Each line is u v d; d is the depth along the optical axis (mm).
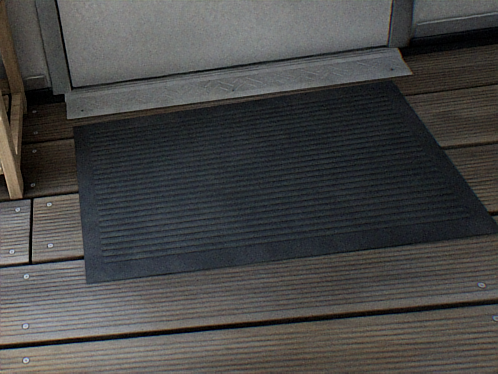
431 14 1358
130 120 1365
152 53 1420
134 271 1073
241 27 1381
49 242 1155
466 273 970
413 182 1109
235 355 936
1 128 1164
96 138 1337
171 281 1050
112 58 1429
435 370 871
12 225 1202
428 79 1308
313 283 1002
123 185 1221
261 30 1384
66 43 1413
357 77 1345
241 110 1323
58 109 1442
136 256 1091
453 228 1028
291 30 1382
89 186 1237
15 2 1370
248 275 1033
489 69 1299
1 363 991
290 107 1304
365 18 1362
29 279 1102
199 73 1442
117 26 1388
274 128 1267
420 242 1022
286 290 1001
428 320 925
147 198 1187
